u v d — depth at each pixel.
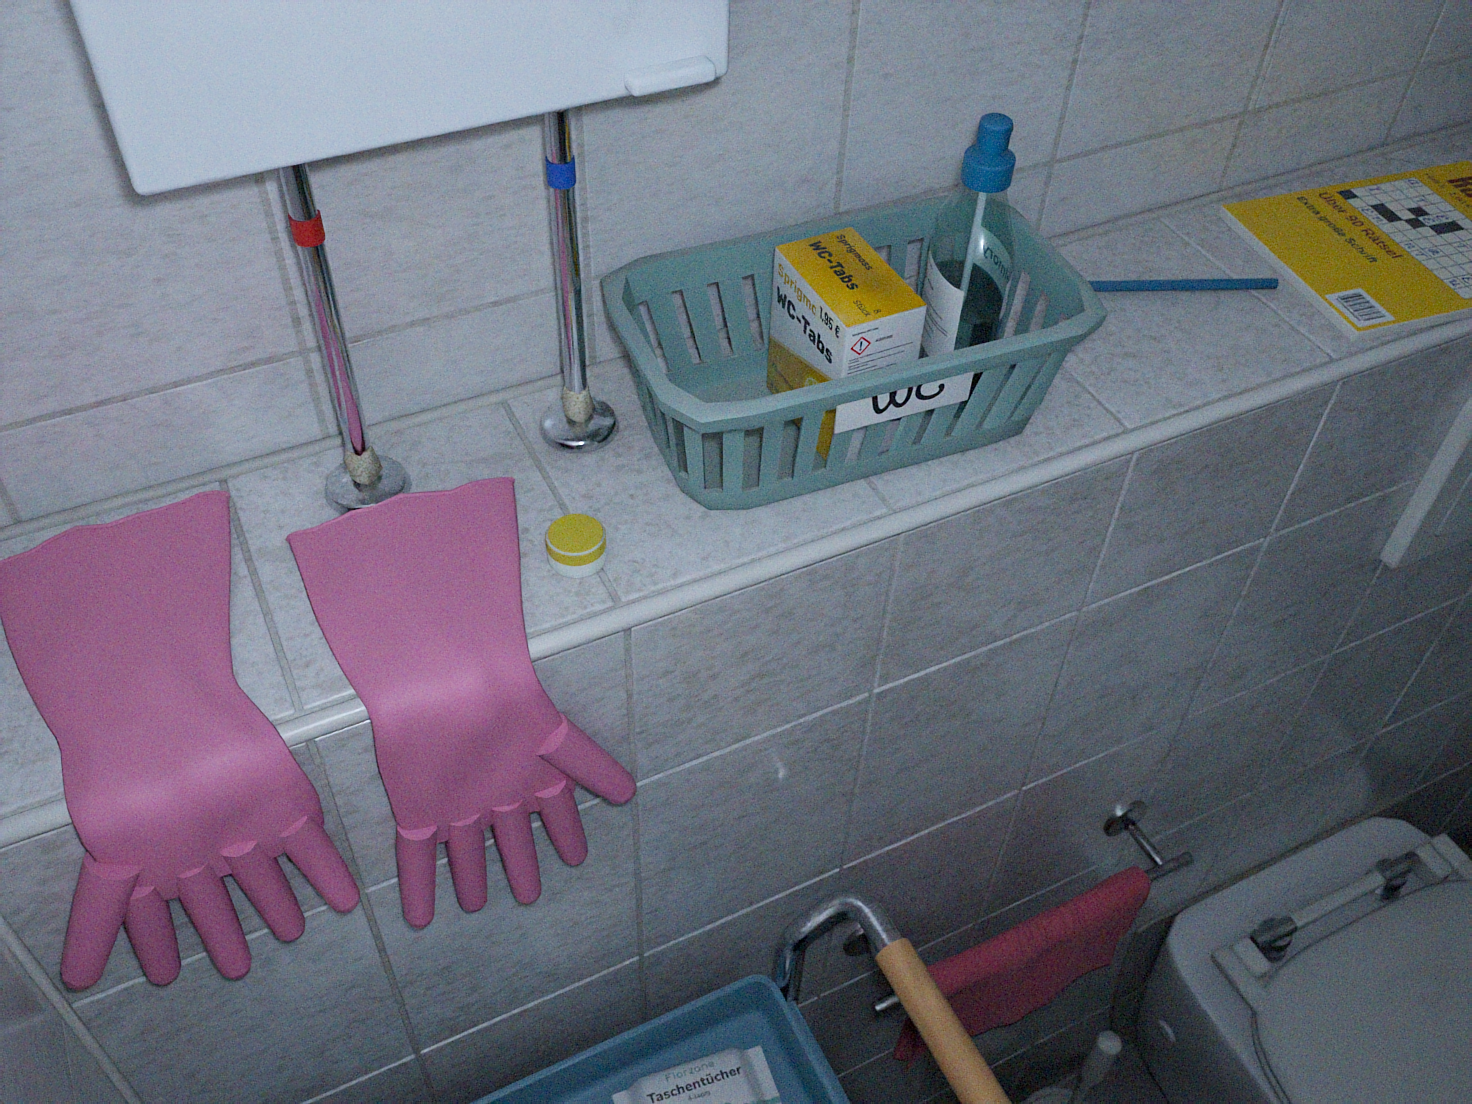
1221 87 0.837
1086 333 0.662
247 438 0.683
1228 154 0.884
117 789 0.548
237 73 0.467
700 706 0.710
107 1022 0.660
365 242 0.639
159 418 0.652
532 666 0.609
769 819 0.832
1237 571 0.897
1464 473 0.924
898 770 0.867
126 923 0.586
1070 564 0.788
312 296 0.590
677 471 0.674
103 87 0.452
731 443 0.628
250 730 0.572
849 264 0.667
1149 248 0.858
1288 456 0.820
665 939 0.879
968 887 1.063
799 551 0.662
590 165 0.666
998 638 0.809
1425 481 0.928
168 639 0.598
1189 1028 1.332
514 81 0.517
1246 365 0.778
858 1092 1.296
